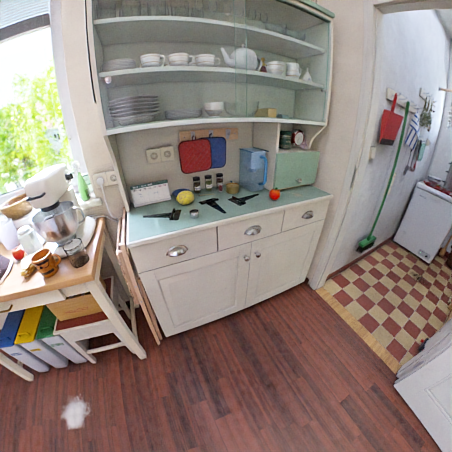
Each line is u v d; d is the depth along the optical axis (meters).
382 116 0.841
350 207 1.102
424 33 0.637
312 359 1.036
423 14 0.538
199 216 0.880
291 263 1.278
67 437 0.601
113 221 1.084
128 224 0.848
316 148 1.181
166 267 0.867
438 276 1.404
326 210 1.143
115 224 1.098
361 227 1.408
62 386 0.852
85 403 0.797
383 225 1.656
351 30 0.628
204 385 0.958
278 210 0.945
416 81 0.849
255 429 0.733
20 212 0.820
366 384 0.821
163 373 1.017
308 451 0.593
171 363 1.075
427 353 0.628
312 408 0.784
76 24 0.508
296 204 0.977
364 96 0.749
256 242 1.020
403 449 0.426
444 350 0.503
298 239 1.174
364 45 0.613
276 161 1.002
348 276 1.612
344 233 1.234
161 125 0.679
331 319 1.265
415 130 0.996
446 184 1.361
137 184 1.020
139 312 1.408
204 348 1.164
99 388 0.892
